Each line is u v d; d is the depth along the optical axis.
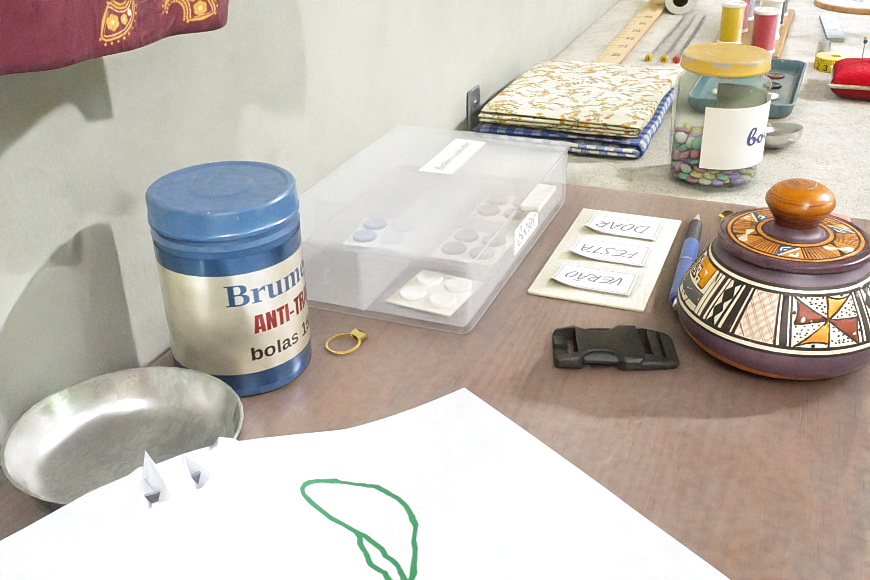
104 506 0.364
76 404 0.440
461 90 0.955
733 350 0.472
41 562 0.355
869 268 0.470
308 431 0.454
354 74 0.730
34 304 0.455
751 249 0.472
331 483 0.412
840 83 1.043
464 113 0.973
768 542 0.381
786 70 1.146
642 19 1.424
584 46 1.302
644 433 0.447
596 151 0.899
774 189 0.477
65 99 0.453
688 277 0.507
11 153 0.427
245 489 0.389
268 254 0.453
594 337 0.508
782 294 0.459
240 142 0.598
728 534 0.385
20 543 0.358
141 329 0.534
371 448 0.437
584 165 0.886
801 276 0.458
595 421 0.457
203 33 0.545
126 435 0.441
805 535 0.384
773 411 0.461
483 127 0.945
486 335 0.532
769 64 0.786
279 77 0.629
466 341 0.526
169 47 0.519
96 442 0.436
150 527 0.365
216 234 0.438
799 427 0.449
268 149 0.630
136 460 0.426
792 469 0.421
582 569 0.369
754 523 0.391
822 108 1.028
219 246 0.443
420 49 0.842
